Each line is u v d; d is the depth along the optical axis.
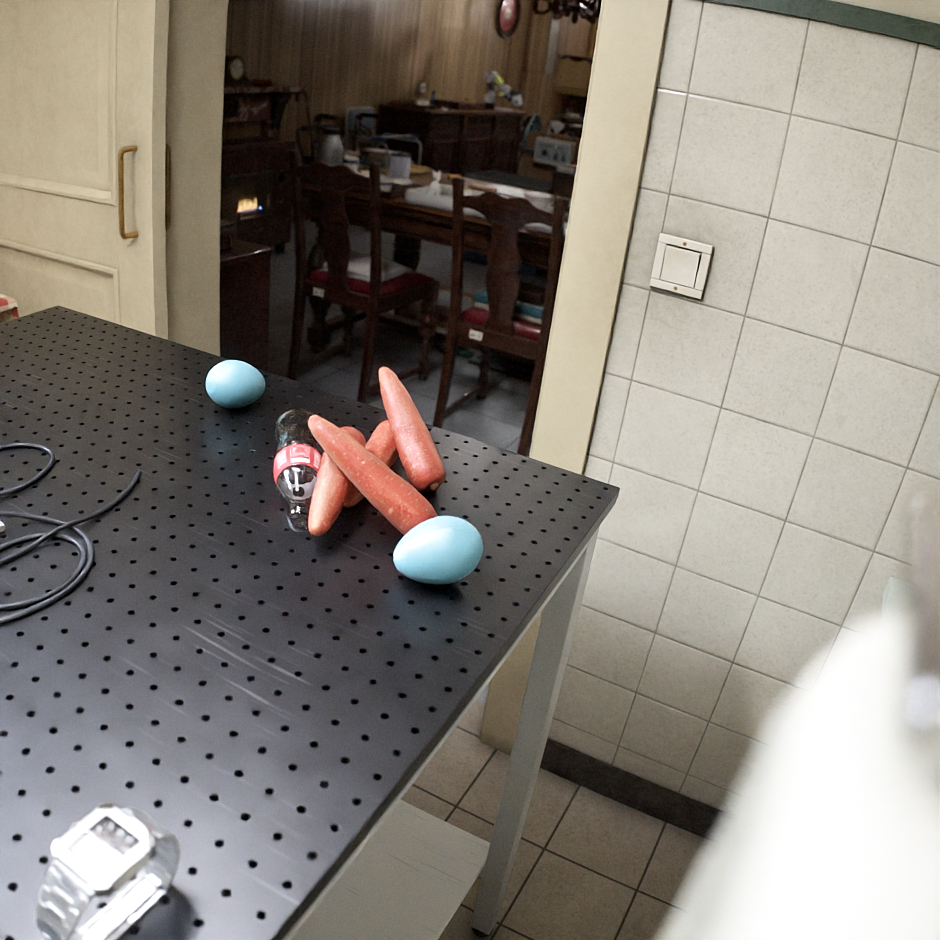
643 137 1.106
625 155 1.129
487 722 1.711
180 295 1.778
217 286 1.880
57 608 0.617
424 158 6.581
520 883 1.431
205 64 1.588
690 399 1.240
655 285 1.188
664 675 1.461
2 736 0.499
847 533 1.195
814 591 1.257
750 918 0.067
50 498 0.754
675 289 1.174
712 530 1.306
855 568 1.208
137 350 1.110
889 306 1.042
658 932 1.353
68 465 0.813
